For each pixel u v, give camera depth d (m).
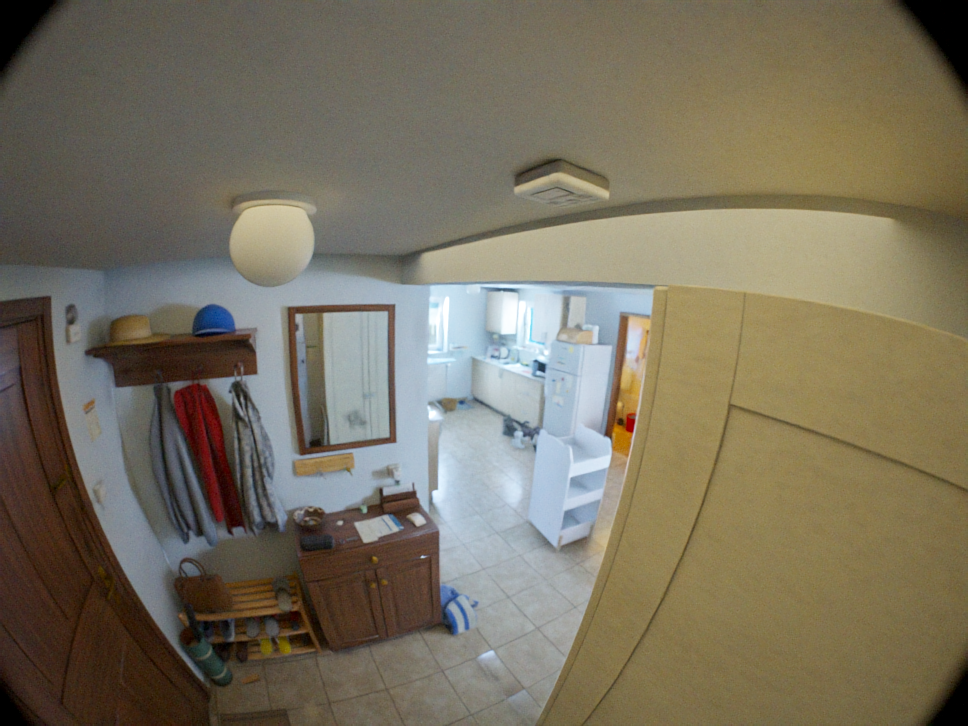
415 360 1.717
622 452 4.514
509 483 3.693
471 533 2.820
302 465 1.515
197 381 1.197
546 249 0.717
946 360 0.061
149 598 0.859
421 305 1.665
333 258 1.400
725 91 0.153
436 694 1.337
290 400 1.442
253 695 1.056
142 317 0.878
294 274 0.563
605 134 0.283
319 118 0.255
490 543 2.698
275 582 1.439
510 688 1.393
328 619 1.398
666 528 0.251
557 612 1.960
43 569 0.283
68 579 0.384
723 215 0.377
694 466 0.230
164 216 0.452
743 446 0.196
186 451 1.128
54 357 0.523
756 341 0.183
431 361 5.630
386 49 0.163
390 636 1.624
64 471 0.533
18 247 0.209
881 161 0.112
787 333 0.162
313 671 1.343
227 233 0.731
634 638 0.271
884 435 0.103
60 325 0.560
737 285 0.380
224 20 0.087
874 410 0.110
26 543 0.248
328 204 0.592
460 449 4.492
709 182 0.338
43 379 0.467
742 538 0.192
